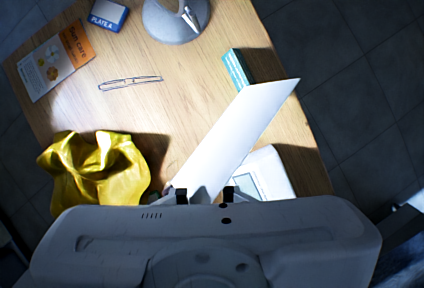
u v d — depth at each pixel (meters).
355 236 0.108
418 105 1.229
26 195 1.385
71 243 0.115
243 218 0.142
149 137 0.522
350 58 1.185
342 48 1.175
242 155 0.198
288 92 0.207
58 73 0.488
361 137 1.276
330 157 1.302
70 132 0.521
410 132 1.265
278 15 1.147
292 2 1.130
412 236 1.064
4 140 1.305
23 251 1.442
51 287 0.092
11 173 1.353
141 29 0.473
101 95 0.503
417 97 1.219
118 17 0.452
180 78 0.495
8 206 1.410
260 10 1.144
